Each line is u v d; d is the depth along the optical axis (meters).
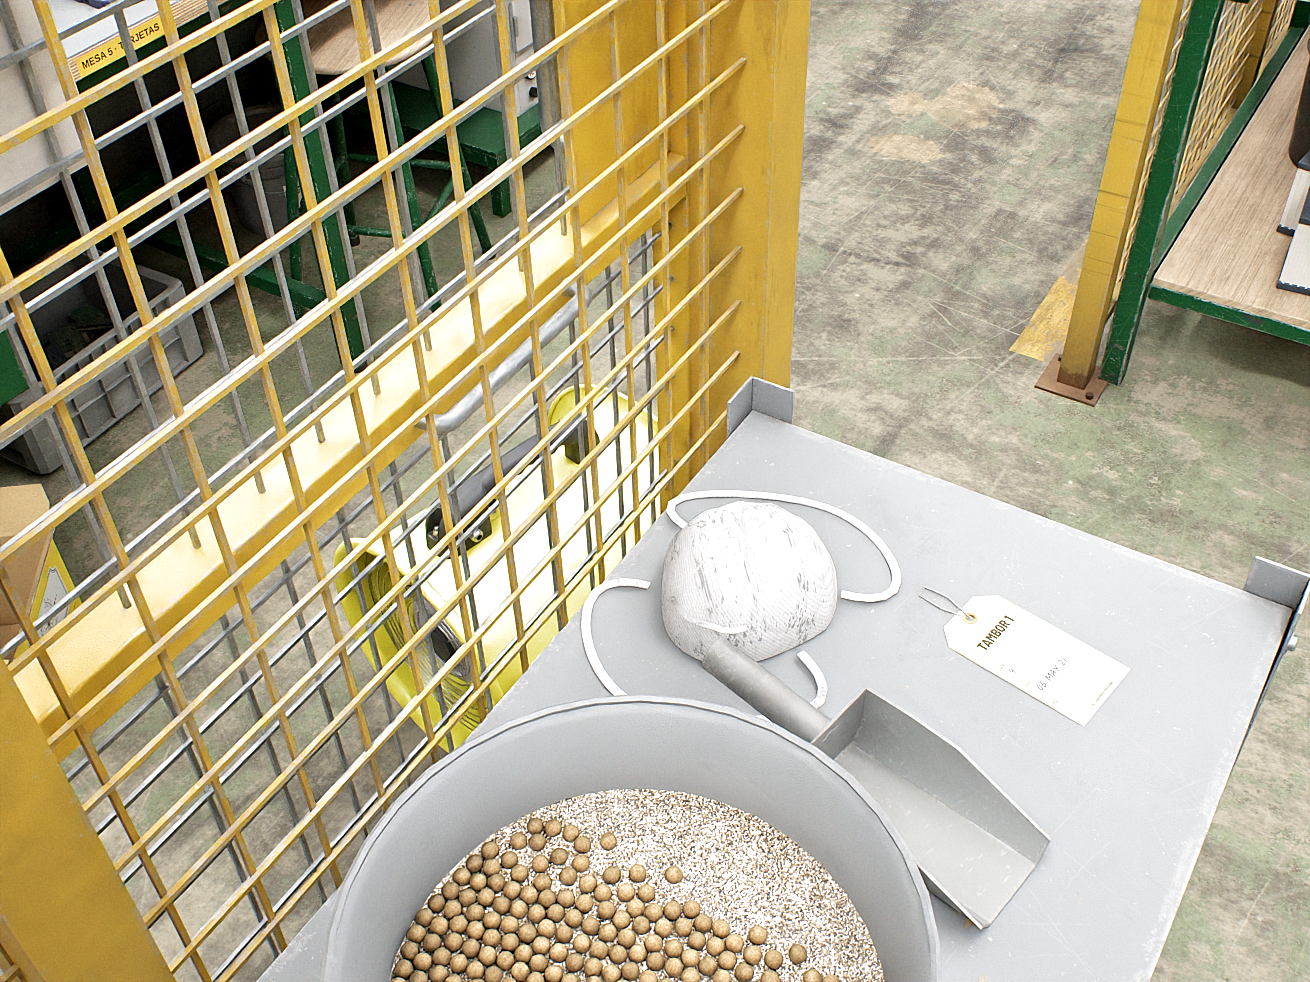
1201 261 2.406
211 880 1.824
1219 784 0.830
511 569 0.917
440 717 1.903
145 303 0.565
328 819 1.887
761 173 0.993
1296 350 2.563
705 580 0.897
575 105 0.909
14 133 0.484
